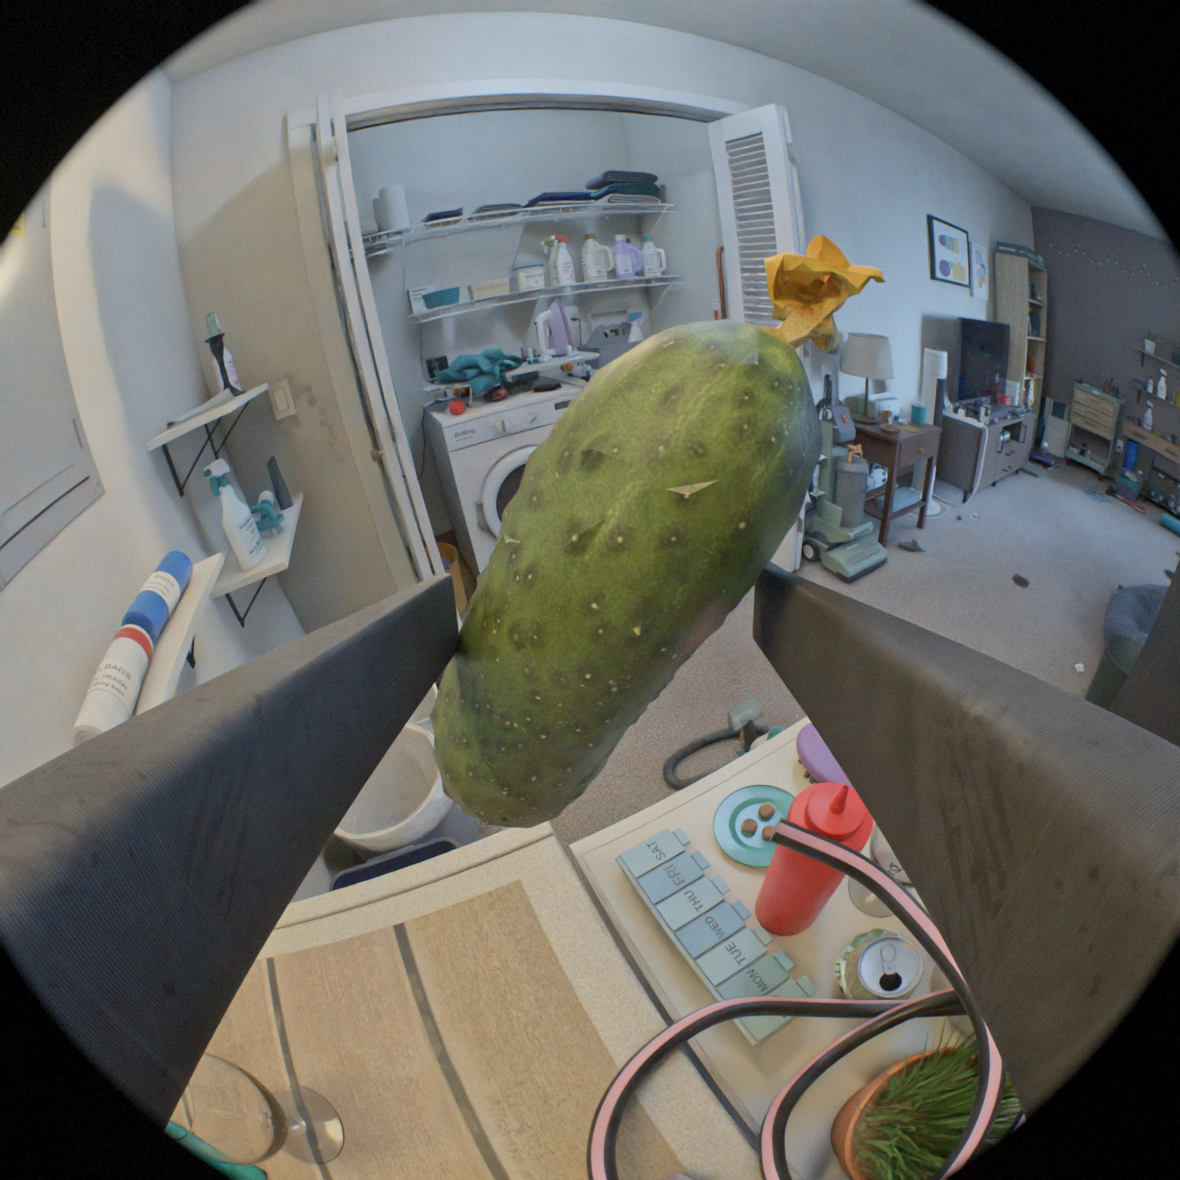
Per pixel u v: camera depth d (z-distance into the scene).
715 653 1.825
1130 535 1.994
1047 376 3.051
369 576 1.664
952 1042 0.198
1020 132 1.022
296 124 0.814
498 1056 0.207
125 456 0.611
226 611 0.974
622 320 2.635
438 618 0.098
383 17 0.668
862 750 0.055
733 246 1.629
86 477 0.468
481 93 0.986
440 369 2.309
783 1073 0.229
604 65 1.052
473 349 2.388
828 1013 0.232
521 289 2.058
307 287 1.135
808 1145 0.168
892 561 2.150
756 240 1.534
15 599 0.285
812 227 1.693
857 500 2.095
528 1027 0.223
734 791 0.450
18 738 0.241
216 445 1.149
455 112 1.060
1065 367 2.814
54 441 0.377
